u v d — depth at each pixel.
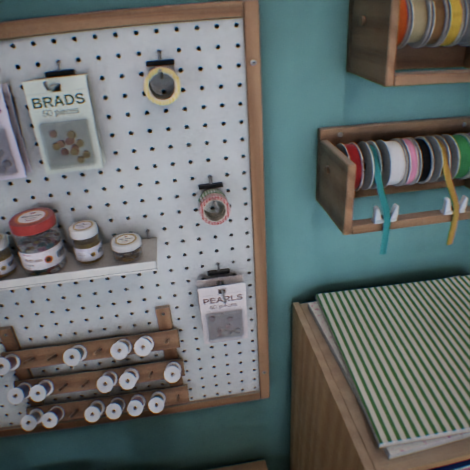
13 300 0.684
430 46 0.569
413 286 0.782
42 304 0.697
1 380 0.758
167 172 0.627
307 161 0.682
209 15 0.530
